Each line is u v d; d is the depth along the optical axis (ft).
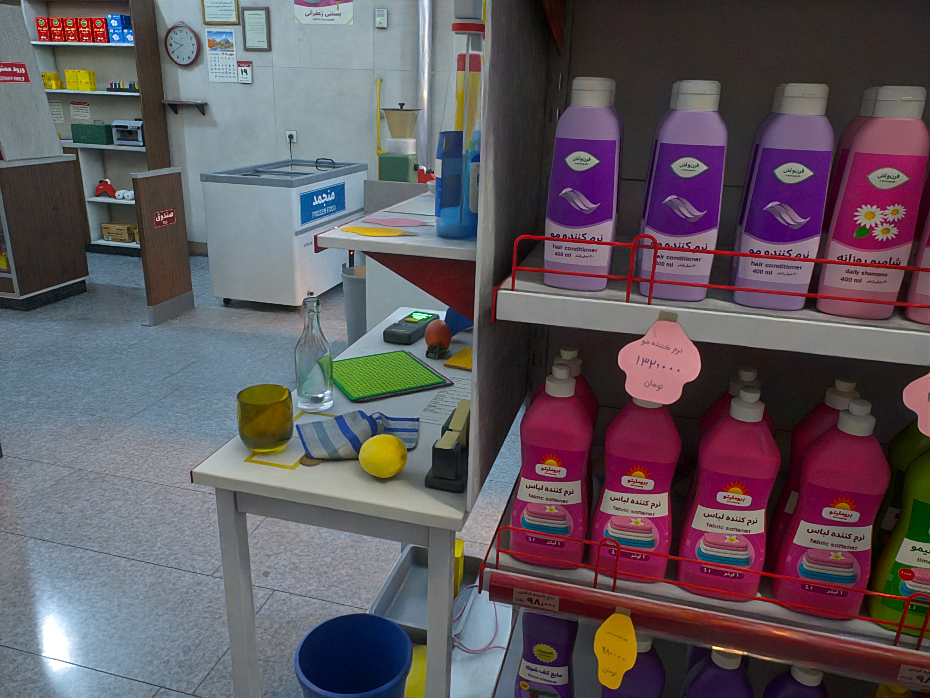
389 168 10.926
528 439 2.922
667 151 2.435
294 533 7.922
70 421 10.312
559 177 2.567
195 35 18.099
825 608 2.813
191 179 19.563
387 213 3.375
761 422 2.712
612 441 2.847
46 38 18.533
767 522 3.466
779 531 3.032
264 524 8.065
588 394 3.075
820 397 3.761
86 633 6.401
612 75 3.526
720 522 2.816
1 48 14.027
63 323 14.370
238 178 14.651
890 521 2.887
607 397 4.066
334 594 6.995
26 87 14.531
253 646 3.744
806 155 2.326
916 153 2.251
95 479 8.849
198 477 3.303
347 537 7.883
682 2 3.349
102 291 16.600
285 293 15.223
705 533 2.846
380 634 4.550
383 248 2.777
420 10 16.292
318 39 17.456
